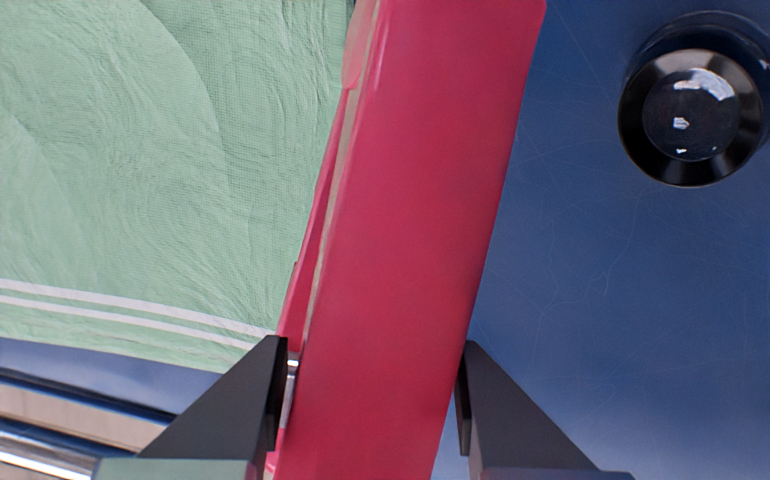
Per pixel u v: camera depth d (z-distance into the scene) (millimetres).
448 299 226
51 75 415
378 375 223
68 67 411
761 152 334
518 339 386
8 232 447
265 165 389
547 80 351
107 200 422
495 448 204
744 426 366
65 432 545
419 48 221
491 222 229
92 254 434
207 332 427
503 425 212
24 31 413
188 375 452
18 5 411
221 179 399
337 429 222
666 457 381
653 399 375
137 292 433
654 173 301
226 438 204
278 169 387
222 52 383
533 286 377
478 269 229
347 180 222
